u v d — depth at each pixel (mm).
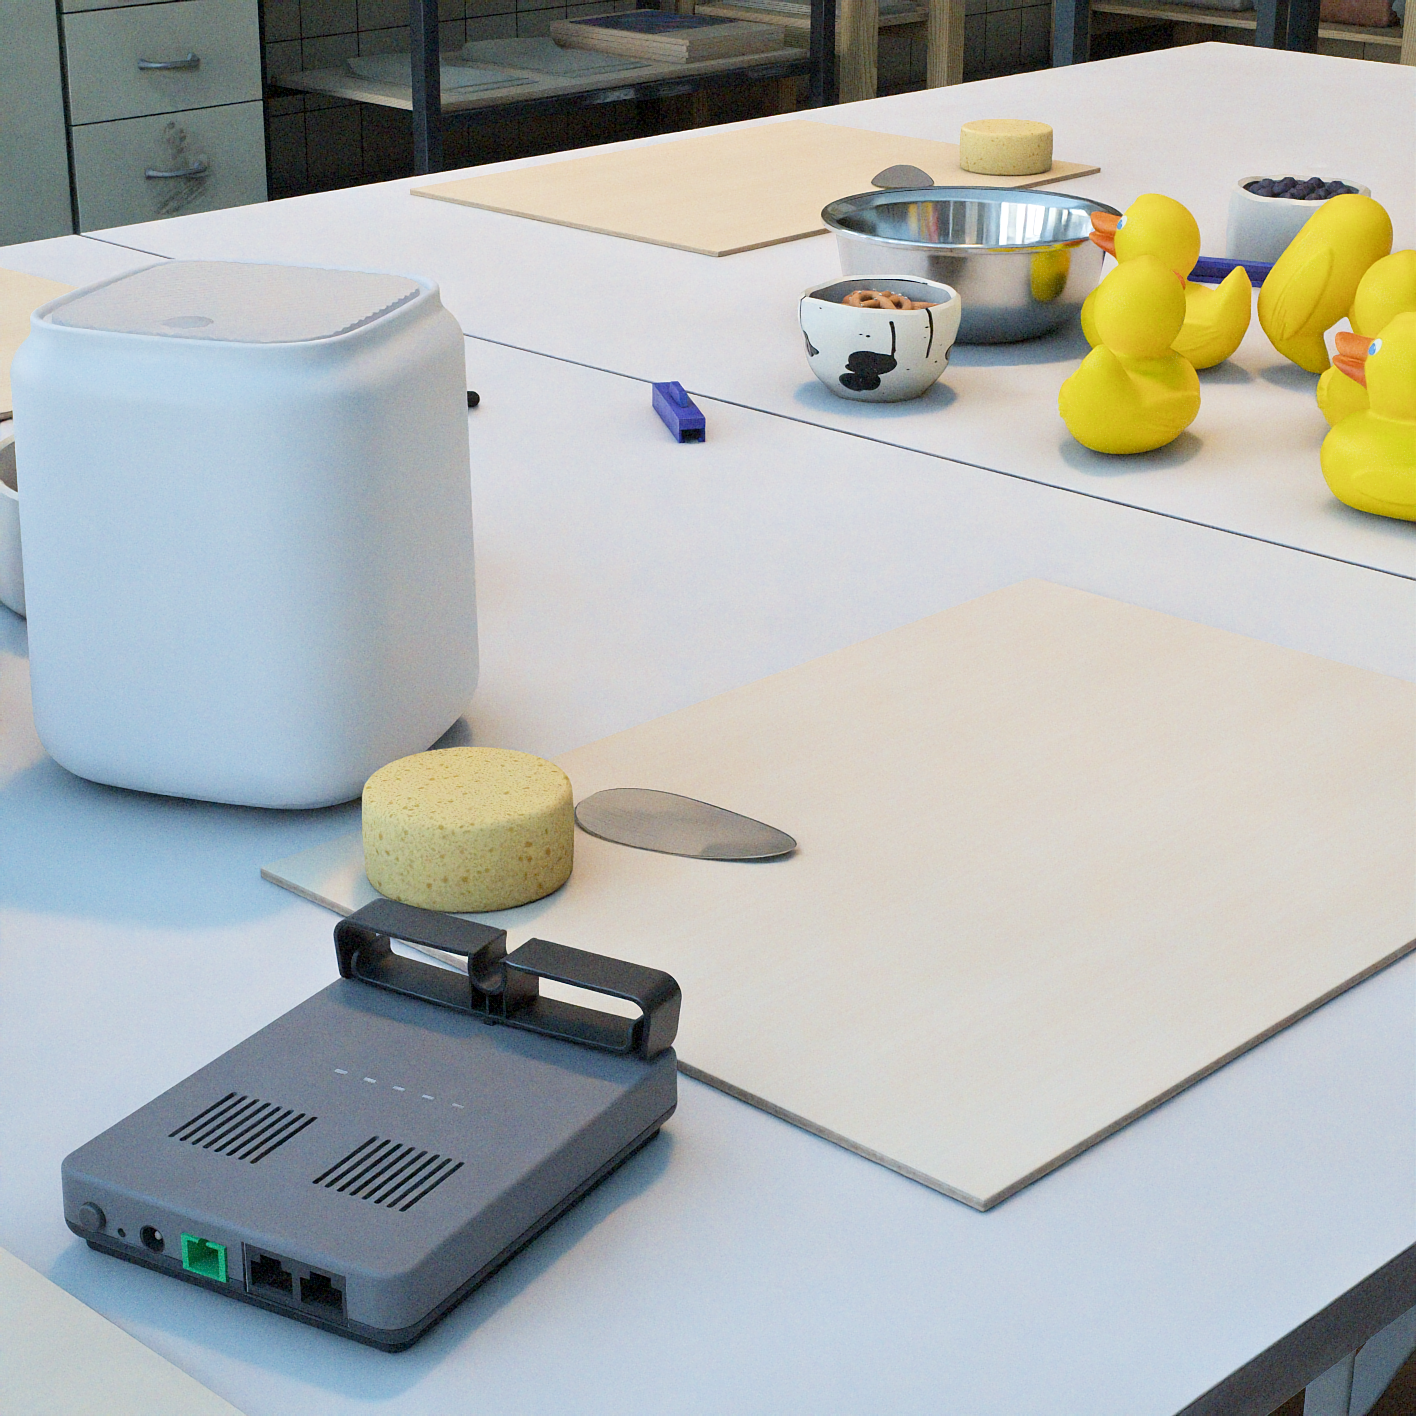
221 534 894
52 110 5048
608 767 971
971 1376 643
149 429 889
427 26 5319
